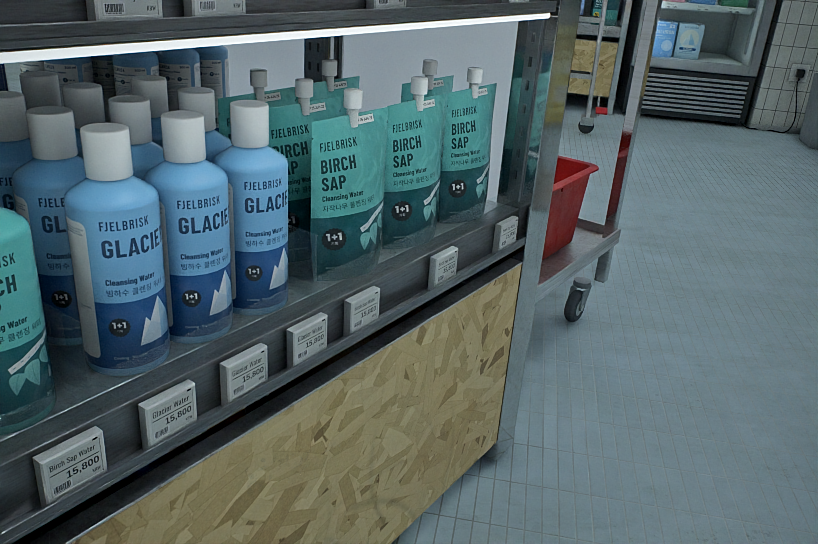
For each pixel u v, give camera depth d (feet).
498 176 3.396
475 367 3.284
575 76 10.818
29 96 2.205
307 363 2.235
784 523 3.615
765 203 8.494
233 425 2.111
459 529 3.430
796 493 3.828
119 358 1.841
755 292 6.155
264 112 2.032
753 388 4.752
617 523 3.537
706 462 4.015
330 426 2.446
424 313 2.828
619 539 3.440
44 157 1.818
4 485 1.560
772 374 4.932
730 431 4.297
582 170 4.967
